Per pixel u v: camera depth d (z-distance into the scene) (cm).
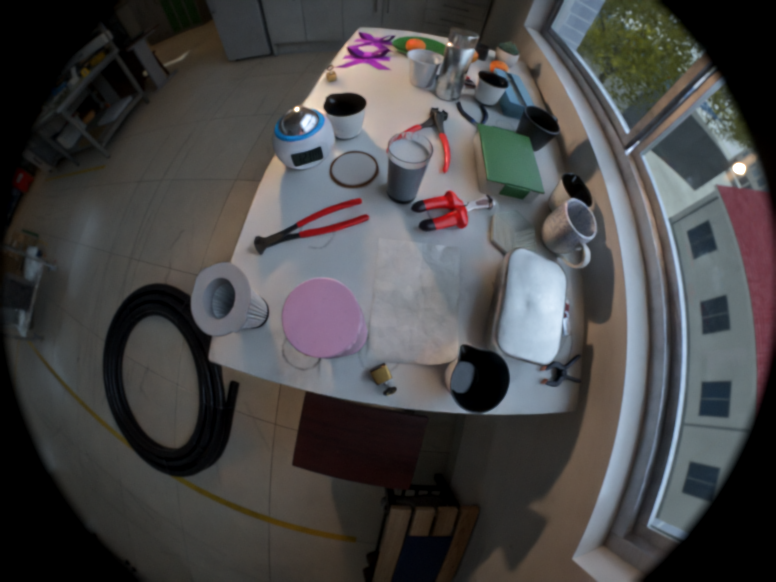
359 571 75.7
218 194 124.8
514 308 35.4
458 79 47.1
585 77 48.2
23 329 61.3
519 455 51.8
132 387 91.0
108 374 82.0
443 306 40.5
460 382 36.8
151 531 62.0
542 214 46.9
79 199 119.2
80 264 104.5
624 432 26.2
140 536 57.5
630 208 38.2
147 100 149.8
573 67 51.8
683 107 19.5
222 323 26.3
